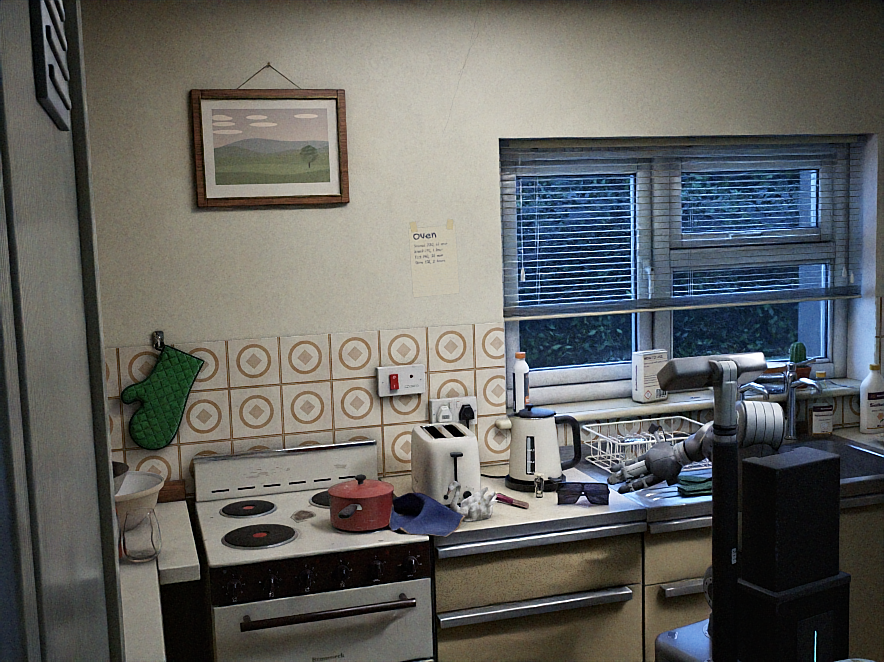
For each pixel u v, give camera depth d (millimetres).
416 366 3181
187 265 2989
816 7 3496
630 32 3311
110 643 677
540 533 2746
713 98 3420
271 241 3051
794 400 3537
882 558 3092
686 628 2409
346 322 3141
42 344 231
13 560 174
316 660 2590
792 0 3467
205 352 3023
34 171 240
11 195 189
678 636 2367
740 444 2257
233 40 2961
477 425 3291
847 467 3464
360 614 2549
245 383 3066
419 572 2651
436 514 2725
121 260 2935
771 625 2134
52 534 224
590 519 2775
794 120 3516
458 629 2719
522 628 2772
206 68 2948
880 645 3123
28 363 198
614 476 2761
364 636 2620
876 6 3563
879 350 3706
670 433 3495
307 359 3112
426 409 3237
